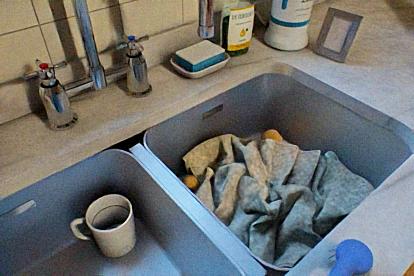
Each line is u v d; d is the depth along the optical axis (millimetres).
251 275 442
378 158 706
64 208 619
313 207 623
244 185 698
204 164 789
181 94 689
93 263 637
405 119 641
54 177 573
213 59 739
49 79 528
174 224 567
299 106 817
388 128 661
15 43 565
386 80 742
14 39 561
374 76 753
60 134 593
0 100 585
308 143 839
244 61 792
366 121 695
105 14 641
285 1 735
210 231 490
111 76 623
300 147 865
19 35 562
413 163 556
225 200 675
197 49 743
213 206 685
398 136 654
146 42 719
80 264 635
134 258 646
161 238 648
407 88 720
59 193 595
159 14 719
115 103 662
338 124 750
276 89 841
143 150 610
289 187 641
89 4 611
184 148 760
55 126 597
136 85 665
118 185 662
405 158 642
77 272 624
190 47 750
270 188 717
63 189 597
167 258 647
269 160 759
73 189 611
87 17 536
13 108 607
